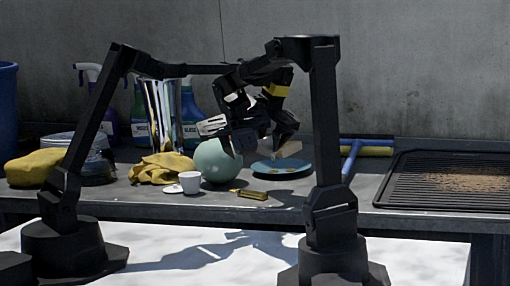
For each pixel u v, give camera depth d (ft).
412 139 6.882
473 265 7.371
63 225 3.854
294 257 4.268
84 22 6.735
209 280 3.905
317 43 3.525
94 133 3.933
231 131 4.498
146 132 6.506
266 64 3.812
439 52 6.625
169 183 5.420
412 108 6.827
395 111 6.848
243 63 3.988
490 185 5.590
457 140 6.858
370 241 4.575
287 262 4.188
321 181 3.657
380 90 6.785
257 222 4.965
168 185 5.390
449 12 6.494
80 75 6.446
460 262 4.261
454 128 6.871
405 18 6.536
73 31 6.772
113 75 3.935
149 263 4.121
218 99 4.360
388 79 6.743
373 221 4.909
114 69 3.920
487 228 4.875
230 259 4.211
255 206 4.936
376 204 4.961
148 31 6.727
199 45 6.743
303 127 6.961
